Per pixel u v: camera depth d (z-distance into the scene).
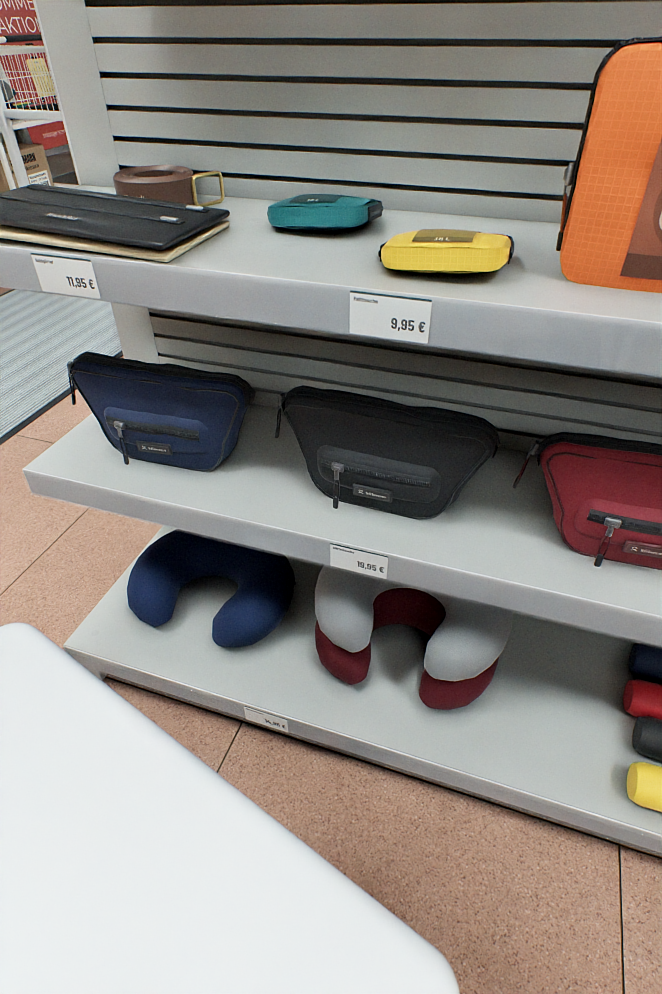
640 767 0.760
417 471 0.668
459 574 0.661
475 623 0.784
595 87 0.432
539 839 0.861
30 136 3.578
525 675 0.923
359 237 0.612
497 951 0.758
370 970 0.276
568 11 0.545
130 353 0.962
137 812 0.331
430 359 0.798
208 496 0.761
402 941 0.285
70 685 0.393
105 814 0.330
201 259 0.560
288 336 0.848
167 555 1.007
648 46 0.404
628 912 0.790
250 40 0.651
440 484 0.676
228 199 0.740
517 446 0.836
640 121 0.421
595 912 0.791
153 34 0.668
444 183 0.664
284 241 0.603
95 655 0.955
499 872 0.828
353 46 0.614
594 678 0.918
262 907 0.295
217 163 0.732
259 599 0.935
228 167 0.731
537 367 0.769
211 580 1.081
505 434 0.830
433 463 0.663
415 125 0.639
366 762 0.950
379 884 0.817
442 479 0.671
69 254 0.571
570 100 0.583
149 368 0.746
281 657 0.951
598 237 0.475
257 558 0.990
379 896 0.806
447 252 0.489
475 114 0.616
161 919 0.292
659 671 0.882
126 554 1.319
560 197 0.646
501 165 0.636
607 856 0.843
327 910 0.294
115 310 0.919
